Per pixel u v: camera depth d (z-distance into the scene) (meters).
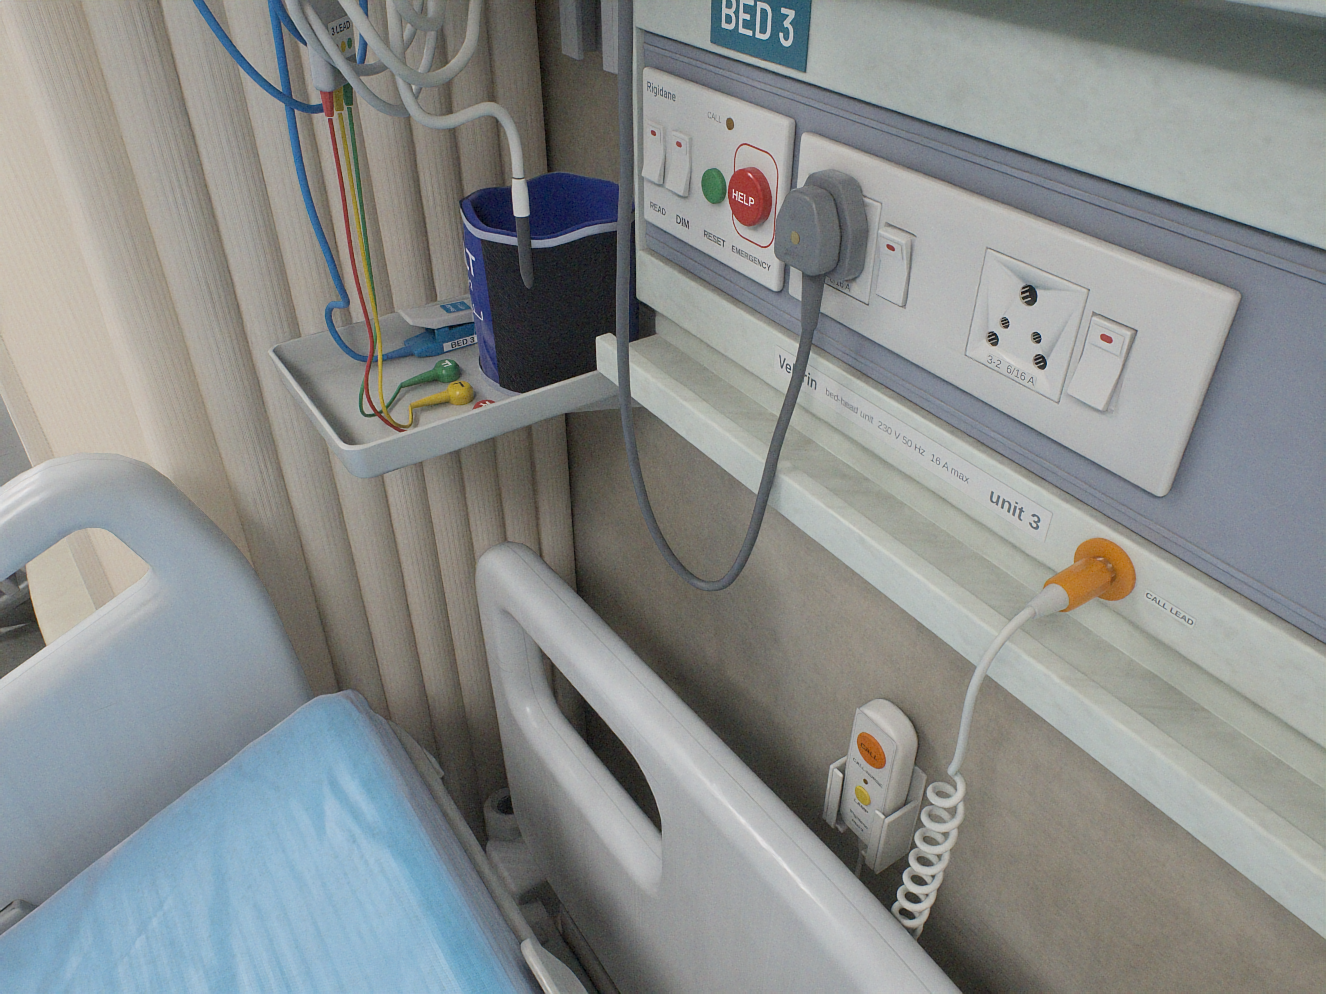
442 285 0.830
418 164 0.770
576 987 0.677
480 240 0.658
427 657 1.018
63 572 1.201
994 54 0.386
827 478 0.559
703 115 0.547
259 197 0.710
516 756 0.964
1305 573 0.357
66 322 0.800
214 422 0.775
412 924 0.631
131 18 0.611
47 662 0.716
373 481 0.876
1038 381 0.417
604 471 0.972
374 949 0.628
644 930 0.806
